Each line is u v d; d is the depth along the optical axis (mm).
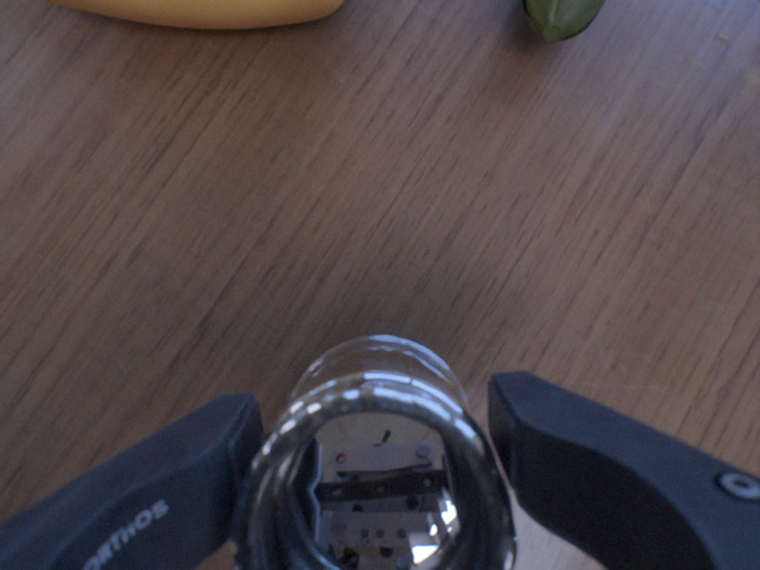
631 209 168
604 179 170
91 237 169
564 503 74
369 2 180
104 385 162
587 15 147
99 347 163
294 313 164
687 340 162
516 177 170
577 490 72
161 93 176
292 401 93
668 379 160
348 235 168
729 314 163
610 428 73
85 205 170
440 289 165
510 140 172
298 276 166
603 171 170
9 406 161
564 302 164
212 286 166
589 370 161
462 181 170
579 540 74
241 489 76
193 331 164
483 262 166
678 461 63
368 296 165
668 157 171
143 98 176
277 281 166
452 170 171
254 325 164
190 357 163
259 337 163
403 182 170
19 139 174
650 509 60
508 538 74
